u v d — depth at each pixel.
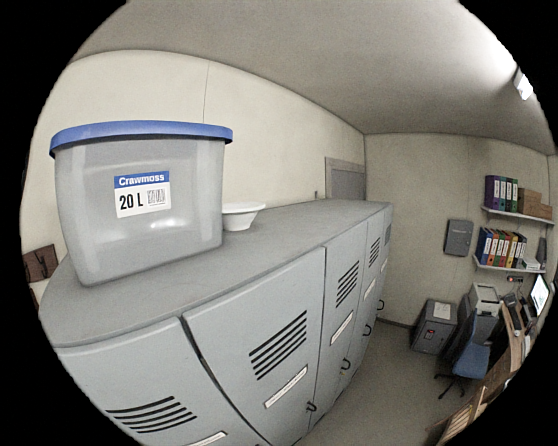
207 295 0.202
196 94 0.543
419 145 1.575
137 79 0.343
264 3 0.264
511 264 0.805
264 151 0.860
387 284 2.073
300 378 0.384
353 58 0.571
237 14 0.298
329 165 1.348
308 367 0.413
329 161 1.344
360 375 1.371
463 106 0.691
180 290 0.206
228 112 0.672
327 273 0.403
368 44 0.451
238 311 0.217
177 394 0.132
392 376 1.246
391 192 1.895
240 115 0.721
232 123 0.698
